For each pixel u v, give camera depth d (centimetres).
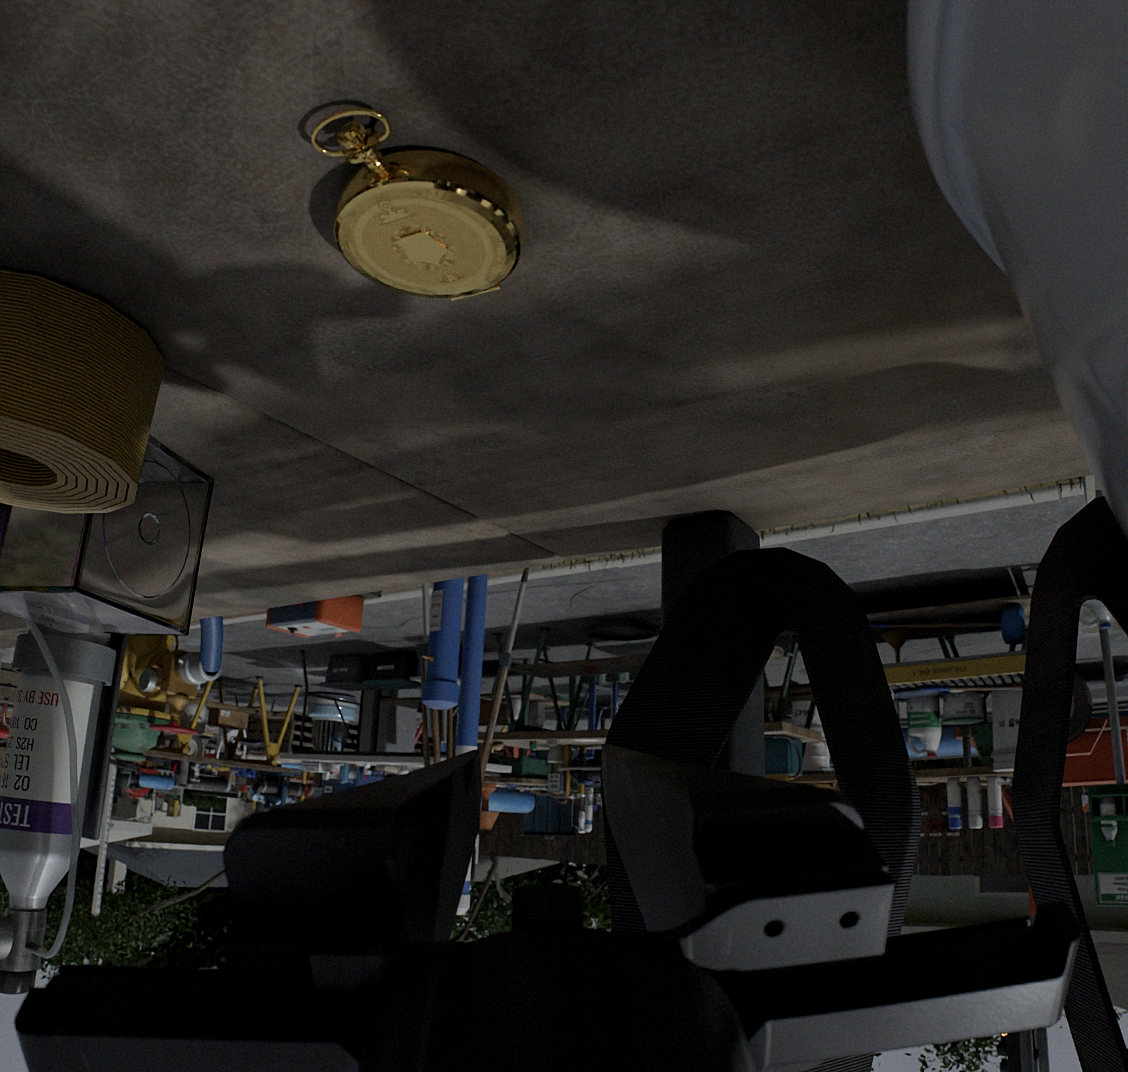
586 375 28.5
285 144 18.3
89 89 16.4
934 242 20.6
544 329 25.8
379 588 56.8
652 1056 8.5
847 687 29.3
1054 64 7.1
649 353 26.9
